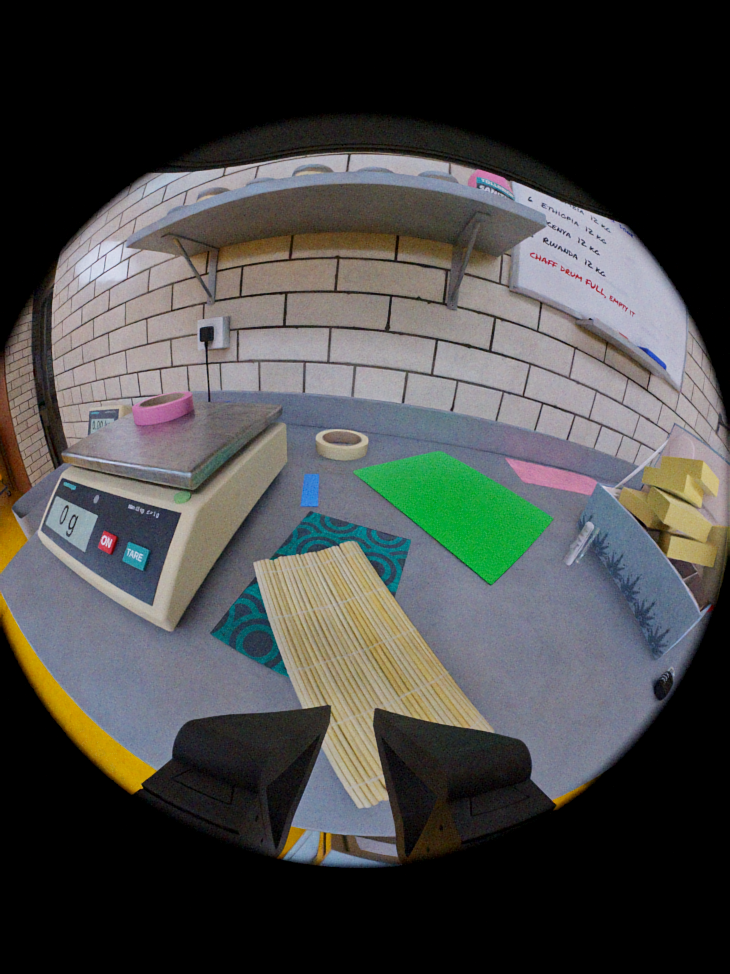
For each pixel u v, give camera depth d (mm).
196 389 654
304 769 51
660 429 474
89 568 169
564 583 264
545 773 80
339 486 421
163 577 177
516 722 132
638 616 187
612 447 562
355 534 326
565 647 187
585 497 473
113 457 214
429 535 338
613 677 136
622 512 264
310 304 518
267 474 365
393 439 617
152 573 176
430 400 606
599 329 364
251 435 307
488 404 587
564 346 465
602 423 537
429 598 252
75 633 135
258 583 237
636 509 265
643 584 196
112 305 496
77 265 353
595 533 262
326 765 113
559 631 205
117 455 219
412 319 512
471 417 584
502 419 599
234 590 238
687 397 365
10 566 136
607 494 301
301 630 202
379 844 211
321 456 507
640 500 256
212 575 249
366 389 614
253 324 551
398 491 415
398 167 285
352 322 533
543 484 499
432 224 318
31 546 187
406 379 589
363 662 183
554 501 442
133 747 78
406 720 66
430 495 409
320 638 199
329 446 487
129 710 104
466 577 278
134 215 303
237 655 181
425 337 530
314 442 563
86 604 168
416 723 61
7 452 1090
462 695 157
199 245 372
